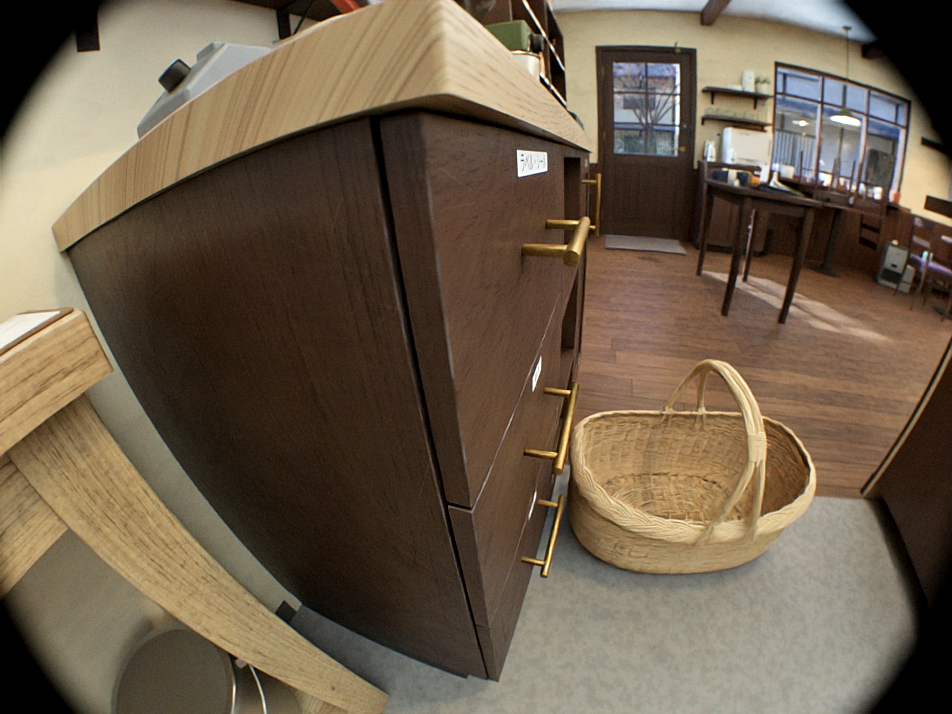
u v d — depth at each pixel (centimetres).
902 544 56.4
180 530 20.8
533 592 74.1
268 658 28.3
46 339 11.0
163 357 27.0
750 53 215.5
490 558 28.3
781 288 222.0
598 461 97.1
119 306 26.2
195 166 12.9
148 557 18.1
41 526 11.6
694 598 65.8
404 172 11.6
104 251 22.4
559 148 39.3
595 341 170.8
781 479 71.1
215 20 34.4
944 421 45.5
